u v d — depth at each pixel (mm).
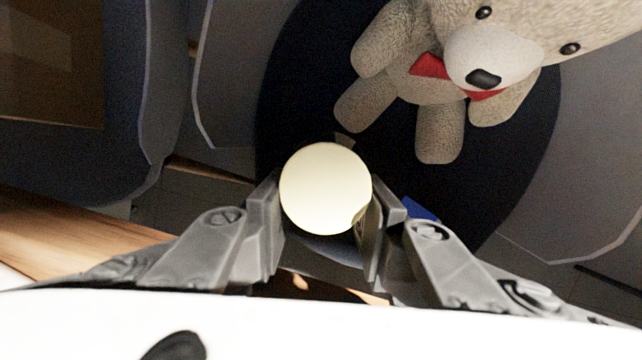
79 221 92
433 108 240
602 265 788
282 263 861
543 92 275
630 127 230
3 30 215
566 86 278
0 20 214
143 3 290
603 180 240
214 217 52
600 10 82
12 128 324
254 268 57
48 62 245
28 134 323
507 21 98
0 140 327
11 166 332
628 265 782
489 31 104
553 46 101
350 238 315
